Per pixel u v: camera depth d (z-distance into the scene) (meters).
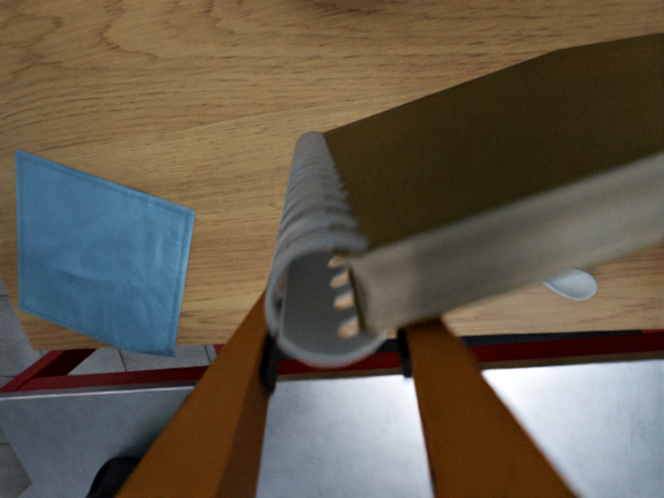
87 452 0.690
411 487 0.579
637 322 0.441
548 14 0.366
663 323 0.436
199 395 0.088
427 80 0.402
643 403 0.471
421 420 0.084
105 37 0.450
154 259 0.532
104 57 0.457
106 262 0.549
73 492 0.734
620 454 0.498
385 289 0.088
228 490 0.072
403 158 0.149
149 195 0.503
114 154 0.495
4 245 0.575
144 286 0.550
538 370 0.482
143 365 1.674
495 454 0.066
